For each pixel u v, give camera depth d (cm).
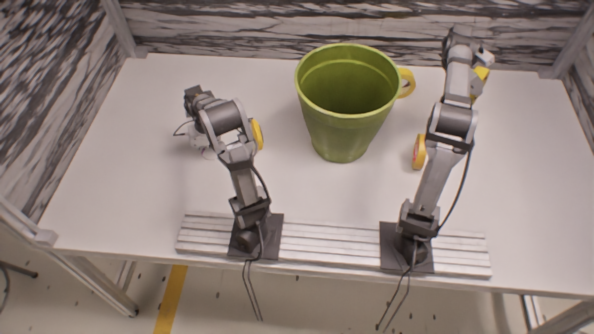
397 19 140.8
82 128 136.3
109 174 128.3
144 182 126.2
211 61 160.3
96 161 131.5
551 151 130.4
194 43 157.9
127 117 142.9
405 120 139.6
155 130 139.0
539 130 135.8
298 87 109.3
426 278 106.2
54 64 120.5
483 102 144.1
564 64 144.4
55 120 122.6
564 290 103.7
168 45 160.0
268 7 142.0
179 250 109.2
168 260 112.7
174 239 114.3
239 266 111.1
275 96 147.9
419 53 151.4
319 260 105.6
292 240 109.1
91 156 132.7
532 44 143.5
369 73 124.0
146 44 160.7
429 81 151.1
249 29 150.2
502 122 138.3
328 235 109.8
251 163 82.7
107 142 136.2
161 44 159.9
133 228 116.6
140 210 120.2
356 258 105.8
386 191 122.5
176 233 115.4
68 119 128.7
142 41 159.7
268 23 147.3
